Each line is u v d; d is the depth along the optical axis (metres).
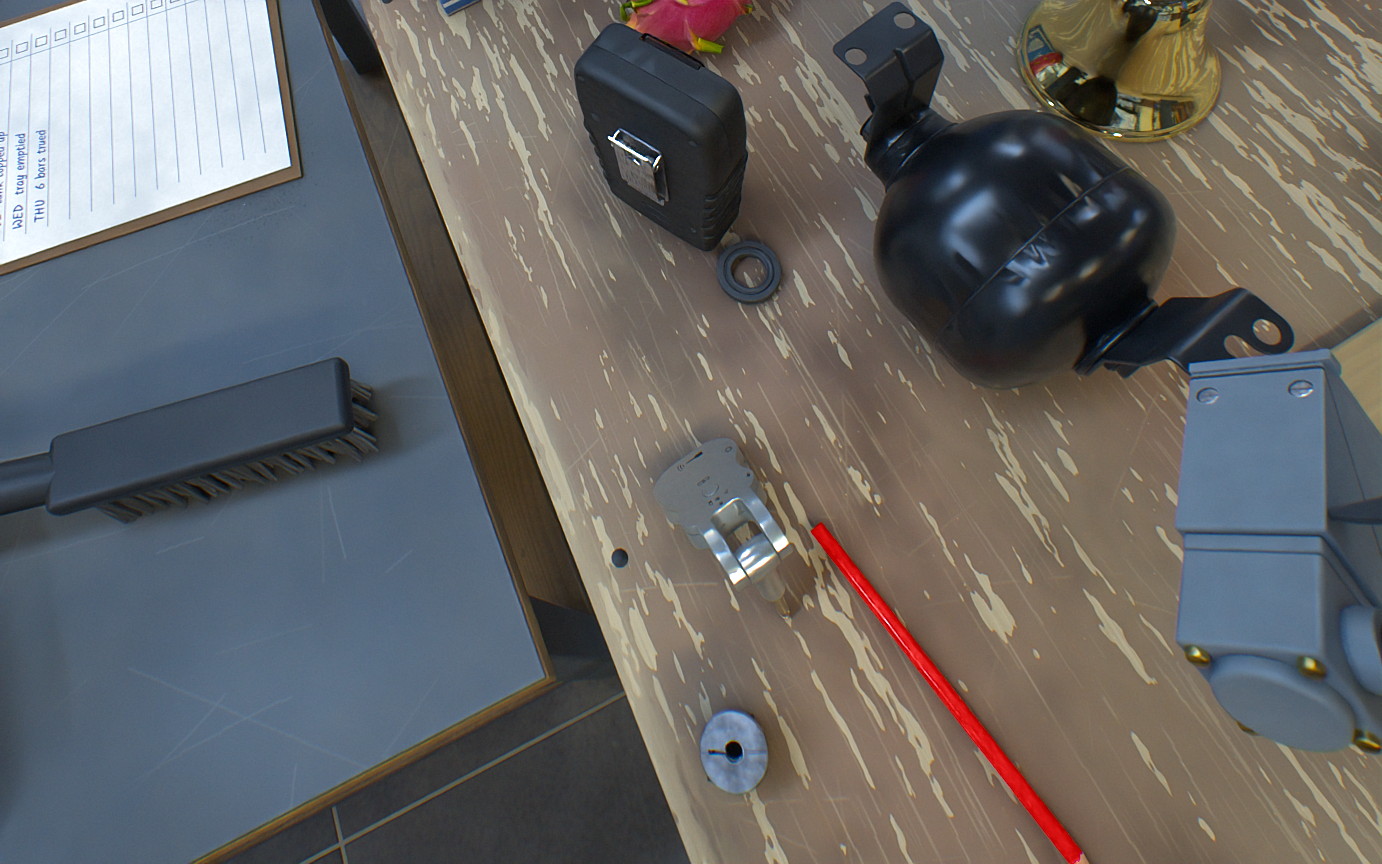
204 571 0.529
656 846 1.045
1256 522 0.305
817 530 0.500
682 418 0.548
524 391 0.569
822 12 0.687
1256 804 0.424
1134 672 0.456
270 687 0.494
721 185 0.511
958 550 0.493
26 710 0.504
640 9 0.654
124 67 0.731
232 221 0.649
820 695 0.468
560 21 0.715
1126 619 0.467
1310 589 0.281
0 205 0.677
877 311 0.566
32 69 0.743
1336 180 0.570
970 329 0.460
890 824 0.438
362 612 0.507
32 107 0.722
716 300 0.583
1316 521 0.294
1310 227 0.557
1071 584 0.478
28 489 0.502
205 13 0.750
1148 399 0.520
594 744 1.103
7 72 0.744
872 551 0.499
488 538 0.519
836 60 0.664
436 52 0.716
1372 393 0.497
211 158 0.674
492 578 0.508
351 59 1.331
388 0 0.749
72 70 0.737
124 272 0.639
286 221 0.643
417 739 0.473
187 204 0.658
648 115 0.478
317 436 0.500
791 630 0.484
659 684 0.480
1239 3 0.644
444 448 0.548
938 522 0.502
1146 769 0.436
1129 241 0.439
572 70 0.690
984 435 0.521
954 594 0.483
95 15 0.765
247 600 0.518
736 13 0.646
